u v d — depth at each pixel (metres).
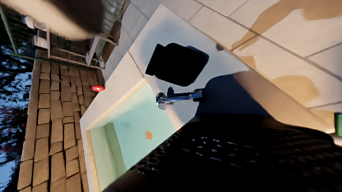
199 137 0.073
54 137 1.148
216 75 0.177
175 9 0.812
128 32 1.321
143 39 0.319
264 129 0.081
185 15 0.752
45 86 1.433
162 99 0.210
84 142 0.947
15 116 1.904
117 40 1.544
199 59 0.165
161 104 0.206
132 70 0.365
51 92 1.435
